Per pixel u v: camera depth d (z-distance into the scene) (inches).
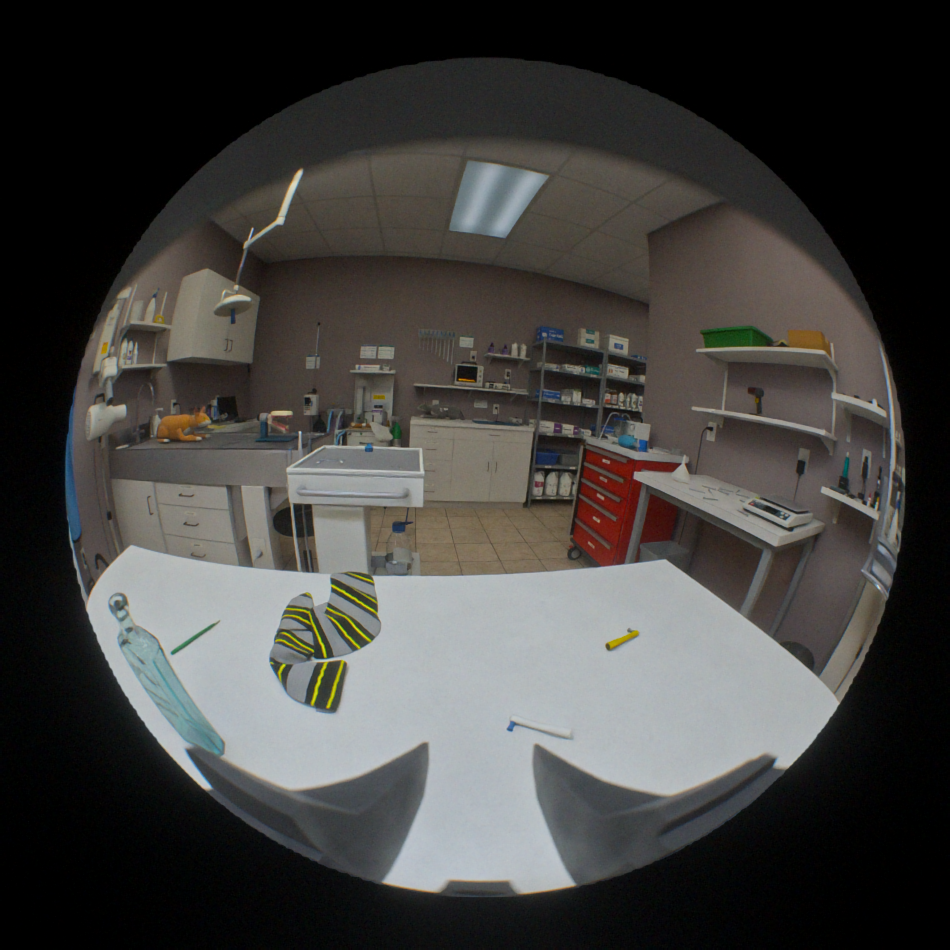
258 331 117.64
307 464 36.87
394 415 141.20
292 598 17.55
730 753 7.55
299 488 31.80
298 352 124.96
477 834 6.08
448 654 15.92
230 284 72.68
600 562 81.81
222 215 53.25
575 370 135.43
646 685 13.60
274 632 14.89
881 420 16.65
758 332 43.84
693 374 72.21
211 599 15.69
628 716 11.73
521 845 5.48
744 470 57.45
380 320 129.37
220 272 75.34
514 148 49.16
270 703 10.19
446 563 91.74
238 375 110.79
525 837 5.90
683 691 12.71
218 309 52.26
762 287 44.70
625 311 149.40
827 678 18.15
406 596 20.79
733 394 59.71
